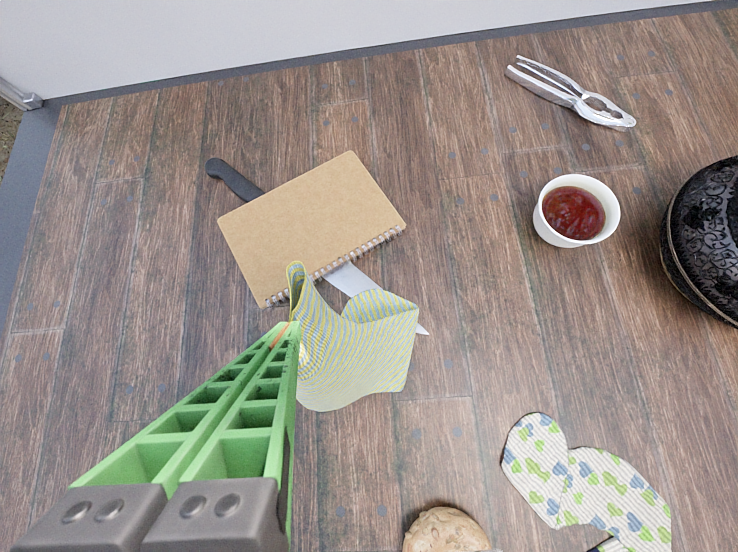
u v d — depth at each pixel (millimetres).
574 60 445
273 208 404
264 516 56
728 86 408
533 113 428
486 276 372
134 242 438
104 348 399
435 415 337
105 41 455
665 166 387
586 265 363
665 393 319
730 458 297
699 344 328
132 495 61
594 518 292
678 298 343
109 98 524
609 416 319
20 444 376
